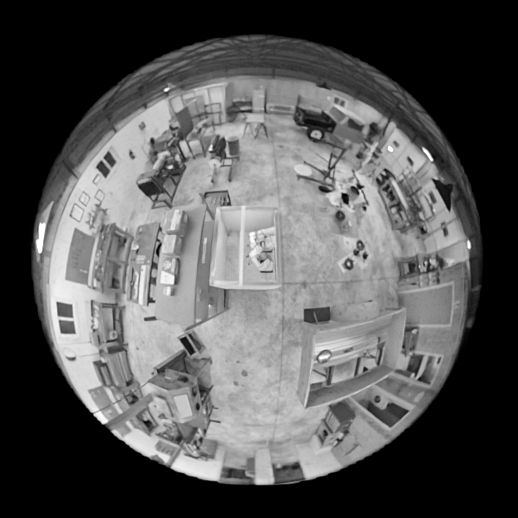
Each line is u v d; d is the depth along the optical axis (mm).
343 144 4326
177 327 2523
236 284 1292
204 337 2500
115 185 2191
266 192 3329
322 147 4056
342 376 2226
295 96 3732
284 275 2837
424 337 1264
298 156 3780
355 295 2733
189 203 3246
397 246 3079
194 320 1063
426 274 1684
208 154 3778
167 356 2324
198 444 759
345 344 1755
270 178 3460
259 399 2128
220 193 2381
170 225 1098
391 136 3064
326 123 3120
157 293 1105
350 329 1765
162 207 3236
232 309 2661
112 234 2118
